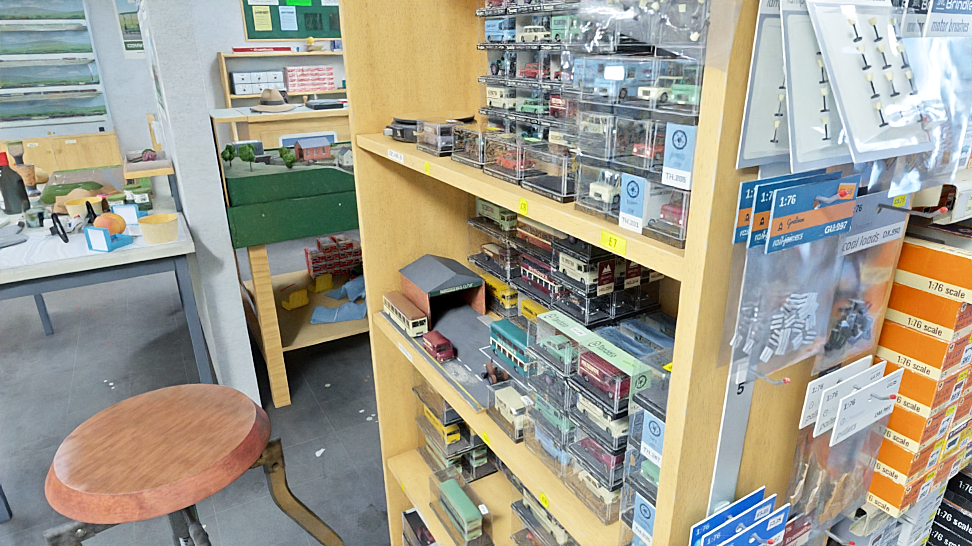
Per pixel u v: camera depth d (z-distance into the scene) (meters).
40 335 3.035
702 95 0.393
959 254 0.571
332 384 2.578
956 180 0.564
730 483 0.532
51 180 2.637
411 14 1.035
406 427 1.305
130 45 5.151
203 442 0.924
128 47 5.148
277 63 5.787
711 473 0.514
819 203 0.407
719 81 0.380
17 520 1.838
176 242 1.855
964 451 0.728
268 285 2.241
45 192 2.293
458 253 1.235
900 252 0.617
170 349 2.885
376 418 2.342
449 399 0.908
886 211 0.505
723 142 0.392
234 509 1.885
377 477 2.023
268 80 5.600
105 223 1.848
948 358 0.605
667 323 0.806
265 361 2.516
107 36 5.049
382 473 2.042
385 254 1.152
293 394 2.507
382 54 1.031
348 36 0.993
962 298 0.575
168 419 0.981
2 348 2.905
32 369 2.713
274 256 4.139
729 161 0.401
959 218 0.559
